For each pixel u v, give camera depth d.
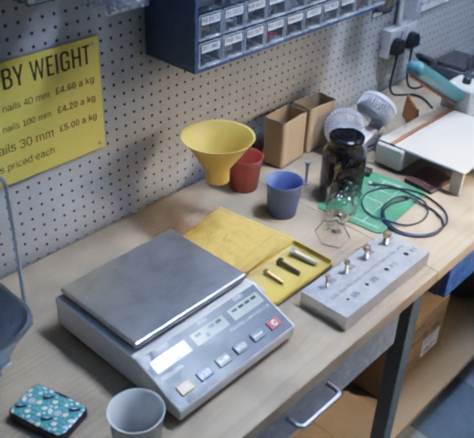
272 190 1.646
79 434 1.153
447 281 1.695
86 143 1.492
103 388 1.235
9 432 1.151
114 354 1.235
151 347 1.215
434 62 1.796
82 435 1.151
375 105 1.948
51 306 1.405
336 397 1.358
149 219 1.667
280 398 1.231
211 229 1.627
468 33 2.650
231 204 1.733
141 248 1.413
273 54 1.843
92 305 1.268
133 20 1.460
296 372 1.283
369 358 1.511
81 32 1.378
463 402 2.434
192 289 1.314
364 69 2.206
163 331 1.249
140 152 1.628
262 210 1.717
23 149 1.381
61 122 1.422
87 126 1.476
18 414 1.157
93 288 1.306
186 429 1.169
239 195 1.769
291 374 1.278
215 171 1.561
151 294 1.298
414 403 2.132
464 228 1.685
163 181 1.726
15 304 1.016
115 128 1.542
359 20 2.076
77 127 1.457
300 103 1.946
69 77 1.393
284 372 1.282
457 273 1.721
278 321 1.323
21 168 1.395
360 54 2.154
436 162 1.795
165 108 1.631
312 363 1.303
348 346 1.343
